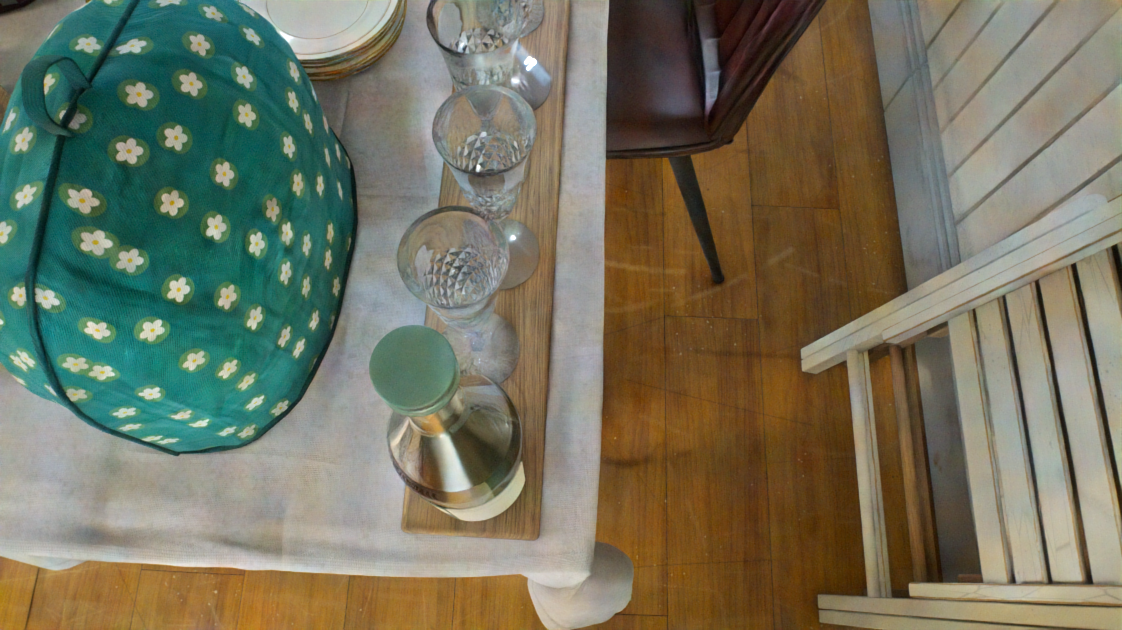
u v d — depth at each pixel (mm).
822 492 1322
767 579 1272
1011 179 1153
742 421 1363
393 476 584
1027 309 894
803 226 1496
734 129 1009
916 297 1085
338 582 1261
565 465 588
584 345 622
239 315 480
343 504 576
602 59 720
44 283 405
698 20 1123
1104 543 760
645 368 1394
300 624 1238
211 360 472
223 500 575
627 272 1457
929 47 1428
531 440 582
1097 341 794
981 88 1251
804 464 1338
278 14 687
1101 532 765
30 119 433
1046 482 840
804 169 1539
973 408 965
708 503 1313
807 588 1268
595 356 620
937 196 1357
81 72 418
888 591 1135
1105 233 769
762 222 1497
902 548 1291
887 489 1325
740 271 1461
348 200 647
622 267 1461
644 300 1438
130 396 458
